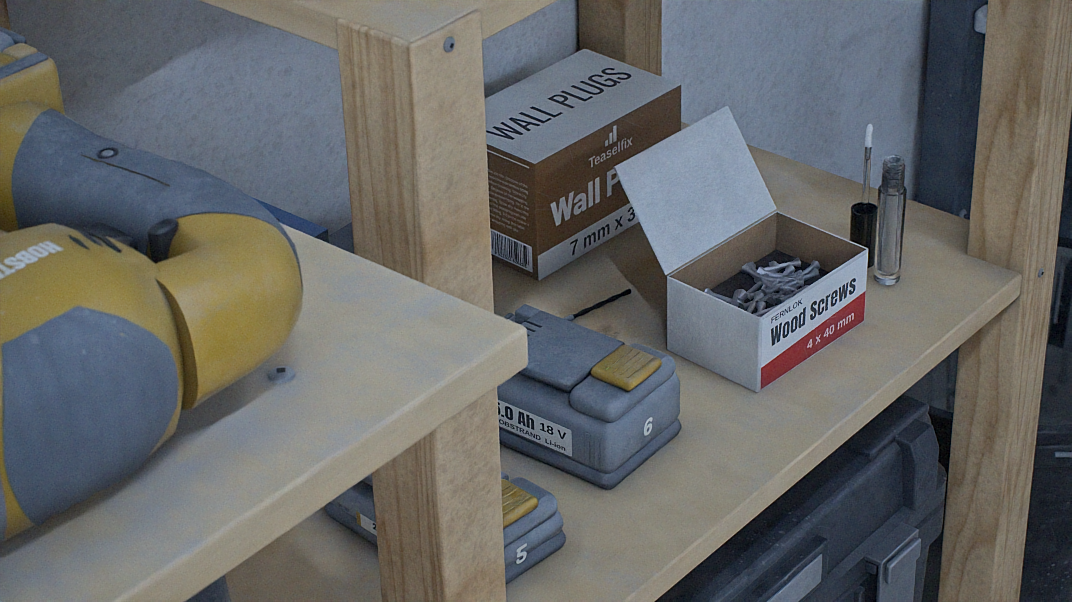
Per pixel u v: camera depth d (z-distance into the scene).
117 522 0.759
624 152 1.561
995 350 1.574
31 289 0.731
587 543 1.297
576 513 1.321
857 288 1.463
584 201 1.546
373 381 0.827
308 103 1.499
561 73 1.602
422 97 0.969
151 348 0.745
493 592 1.140
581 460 1.337
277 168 1.496
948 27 2.108
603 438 1.317
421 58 0.960
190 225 0.807
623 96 1.570
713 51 1.865
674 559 1.283
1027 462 1.643
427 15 0.975
